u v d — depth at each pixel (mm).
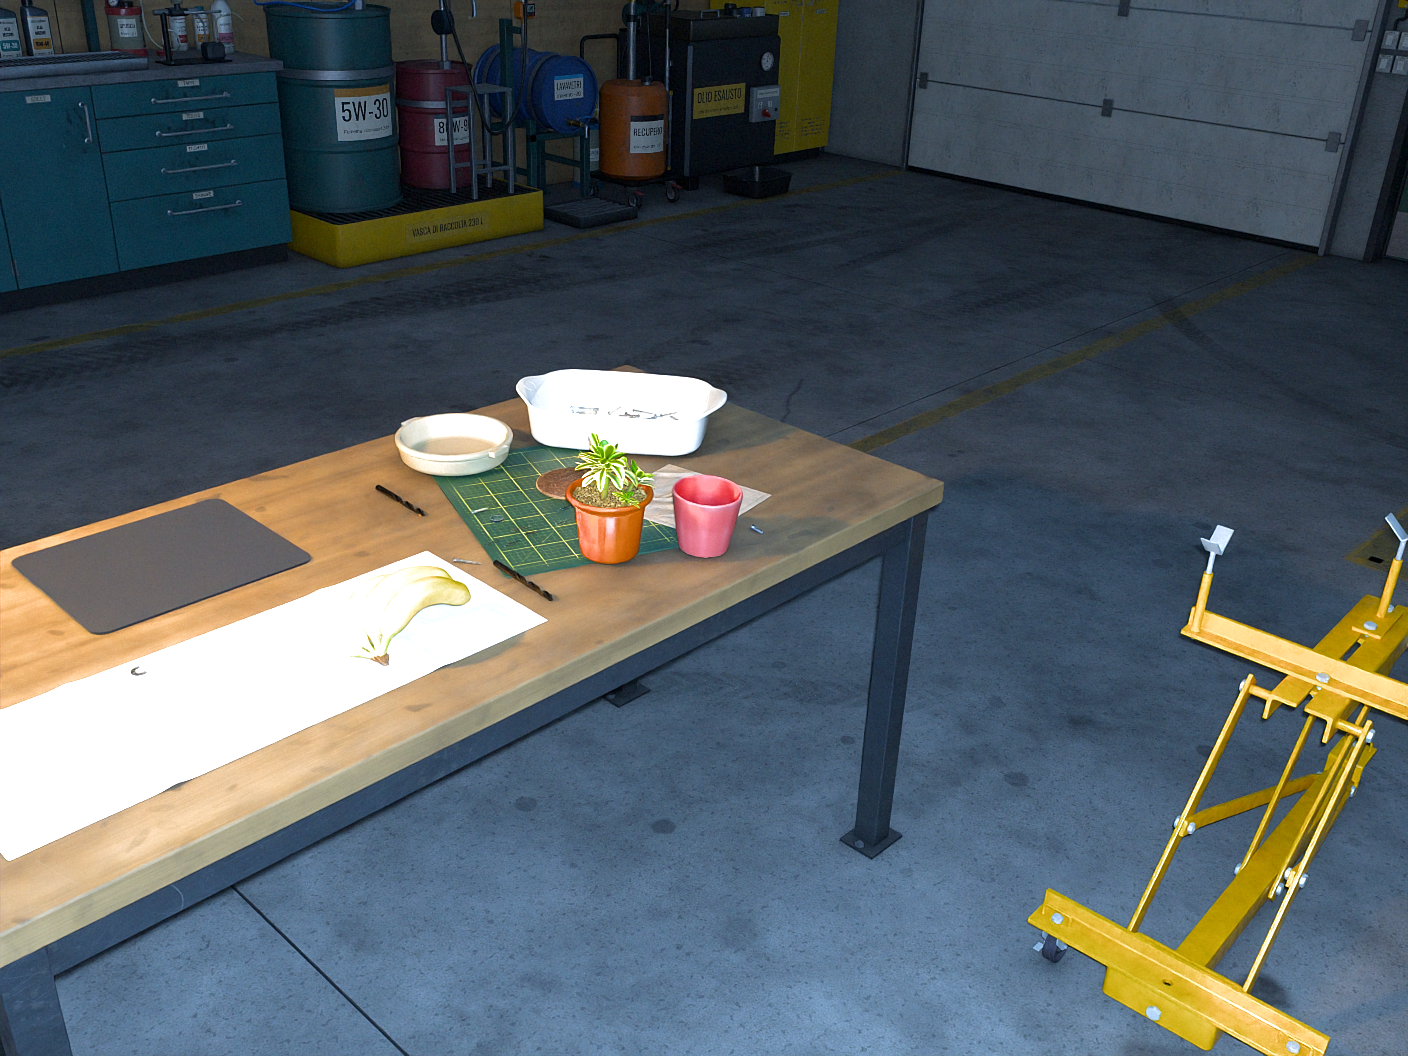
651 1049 2157
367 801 1593
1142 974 2204
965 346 5466
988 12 7963
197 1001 2213
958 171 8434
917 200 7911
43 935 1303
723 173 7893
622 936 2383
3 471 4050
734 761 2863
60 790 1463
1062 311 5963
